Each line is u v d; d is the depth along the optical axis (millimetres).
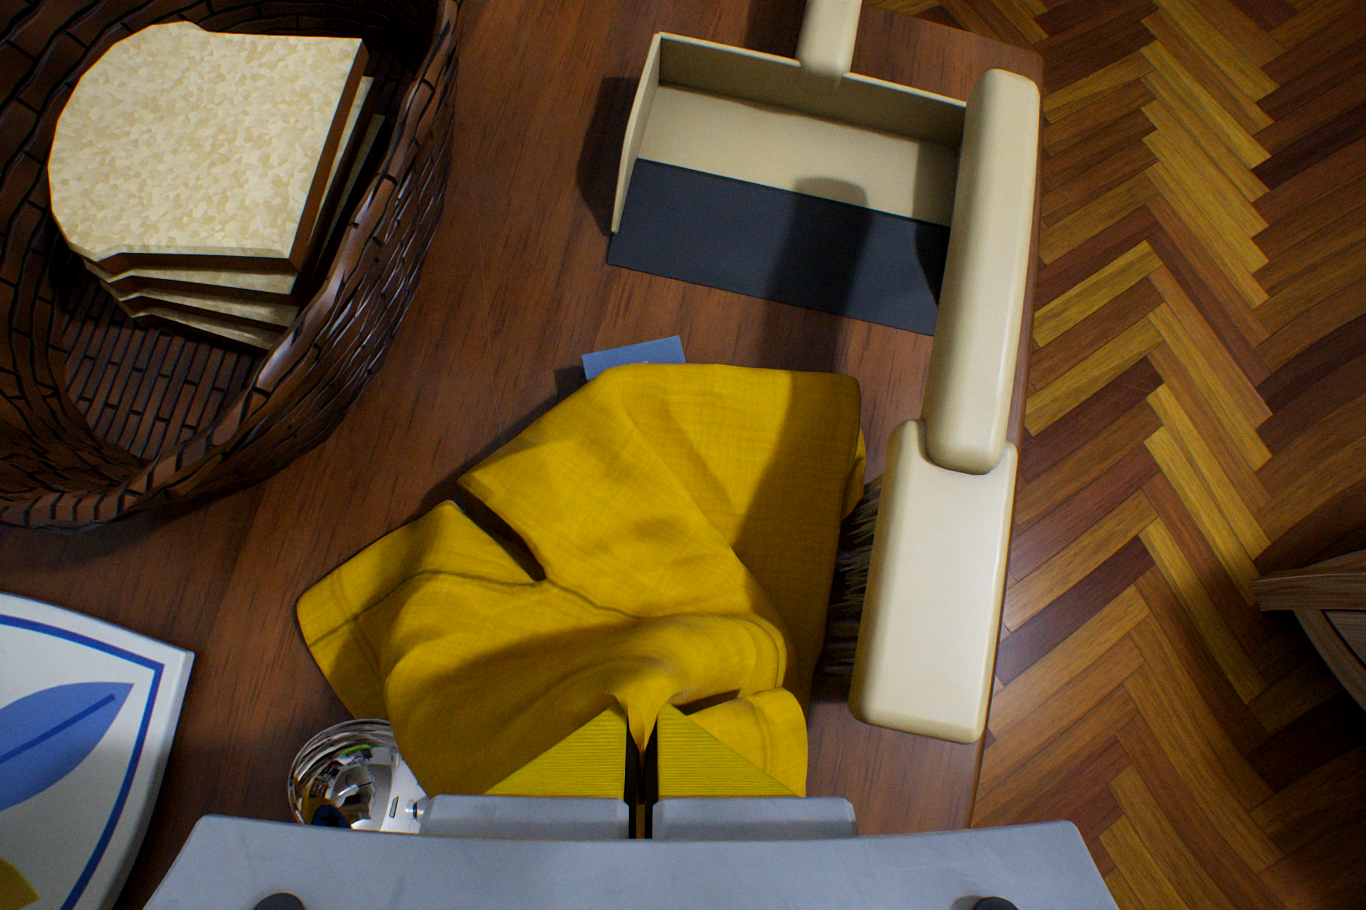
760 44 321
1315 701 1083
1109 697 1078
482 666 212
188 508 263
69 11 263
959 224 225
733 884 82
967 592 203
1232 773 1052
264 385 181
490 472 239
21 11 255
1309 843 1034
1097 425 1186
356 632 251
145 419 265
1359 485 1175
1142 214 1292
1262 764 1057
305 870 81
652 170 295
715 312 288
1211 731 1067
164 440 263
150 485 174
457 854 85
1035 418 1185
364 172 269
